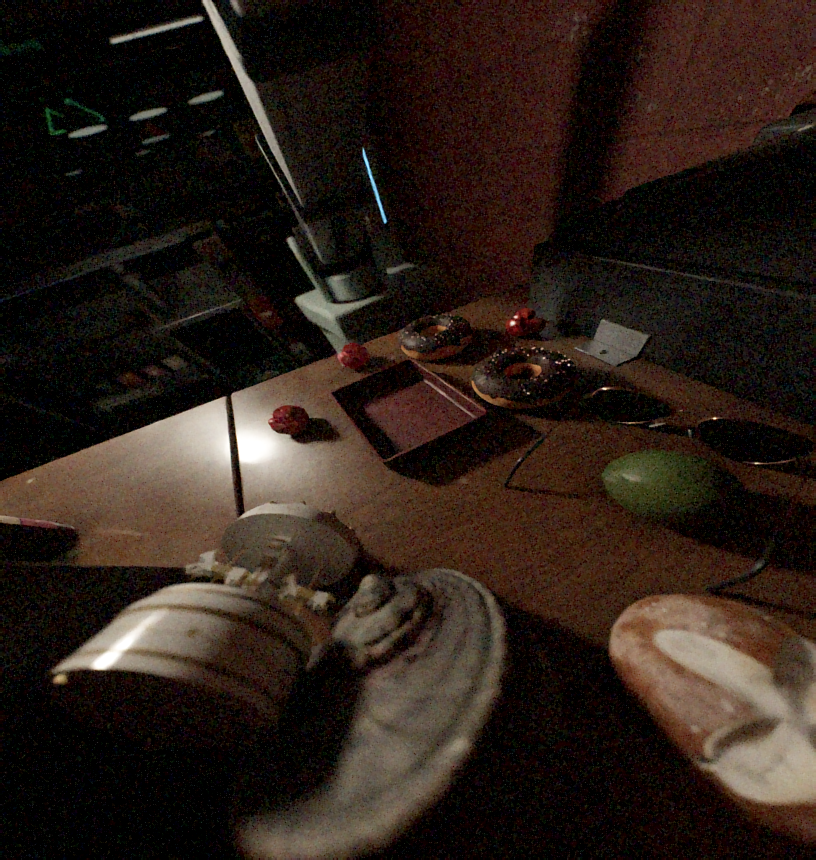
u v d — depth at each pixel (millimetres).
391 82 1172
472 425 266
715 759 103
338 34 148
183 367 1260
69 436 1764
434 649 117
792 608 156
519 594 187
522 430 275
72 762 106
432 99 1057
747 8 454
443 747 86
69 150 4706
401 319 800
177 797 123
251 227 2931
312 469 298
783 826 93
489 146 982
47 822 94
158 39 3769
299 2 135
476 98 915
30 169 4710
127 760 118
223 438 366
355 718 103
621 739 138
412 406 326
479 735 87
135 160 5036
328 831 77
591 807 127
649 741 136
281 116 190
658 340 277
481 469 256
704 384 267
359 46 157
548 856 80
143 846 108
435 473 263
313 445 322
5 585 120
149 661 92
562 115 750
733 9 465
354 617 140
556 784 89
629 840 120
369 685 112
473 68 865
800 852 111
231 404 430
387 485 265
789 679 110
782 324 197
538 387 260
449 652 115
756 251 192
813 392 206
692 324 244
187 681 91
